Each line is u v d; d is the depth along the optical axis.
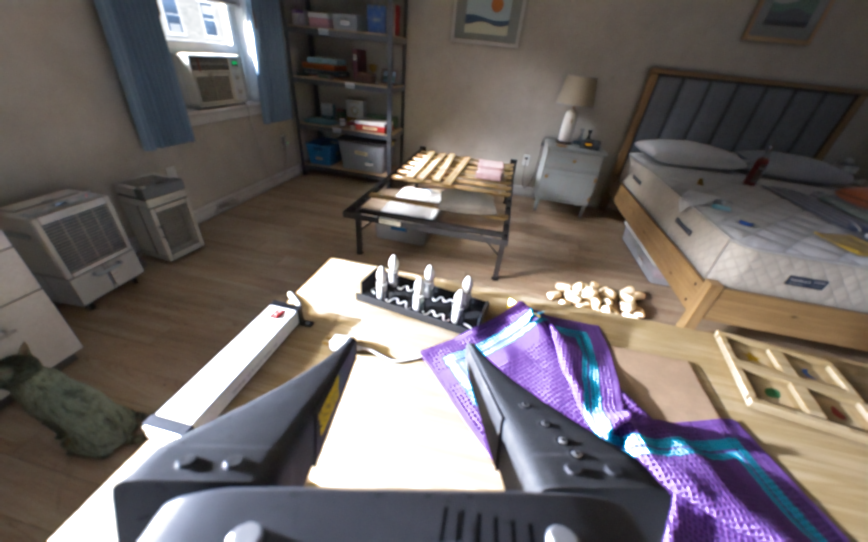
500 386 0.139
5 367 0.924
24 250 1.446
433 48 3.141
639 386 0.583
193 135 2.190
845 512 0.441
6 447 1.097
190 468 0.082
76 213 1.494
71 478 1.039
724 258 1.617
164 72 1.938
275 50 2.750
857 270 1.468
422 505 0.069
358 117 3.475
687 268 1.829
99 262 1.619
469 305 0.708
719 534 0.399
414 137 3.609
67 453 1.085
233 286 1.904
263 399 0.116
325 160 3.503
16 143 1.488
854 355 1.885
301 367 0.559
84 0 1.618
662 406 0.552
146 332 1.561
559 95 2.939
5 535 0.913
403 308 0.681
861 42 2.527
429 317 0.666
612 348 0.658
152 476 0.079
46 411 0.982
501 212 3.217
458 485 0.426
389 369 0.572
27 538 0.912
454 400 0.529
